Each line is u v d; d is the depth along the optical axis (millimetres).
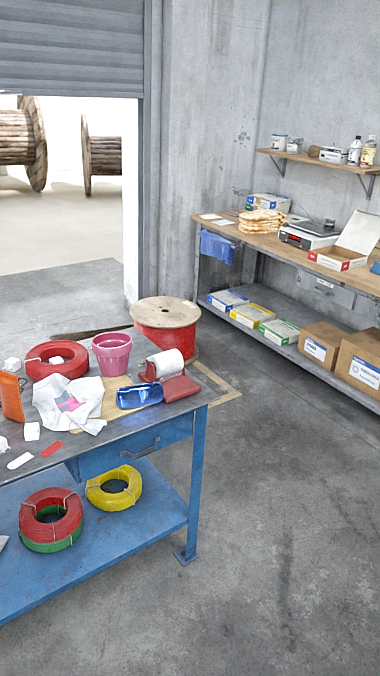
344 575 1984
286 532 2158
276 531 2160
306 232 3035
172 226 3647
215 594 1882
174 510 1919
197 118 3393
